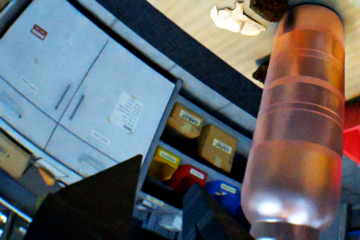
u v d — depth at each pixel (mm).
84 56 1559
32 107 1204
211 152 1938
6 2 1348
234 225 92
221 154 1983
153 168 1790
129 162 93
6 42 1231
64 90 1381
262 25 378
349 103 450
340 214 3005
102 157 1356
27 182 1259
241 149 2242
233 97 2040
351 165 2461
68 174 1170
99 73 1582
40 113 1223
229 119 2233
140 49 1897
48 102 1283
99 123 1441
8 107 1103
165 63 1939
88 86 1496
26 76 1249
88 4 1728
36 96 1247
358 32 364
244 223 1996
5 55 1200
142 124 1624
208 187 1885
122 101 1605
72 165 1217
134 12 1696
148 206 1450
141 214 1583
